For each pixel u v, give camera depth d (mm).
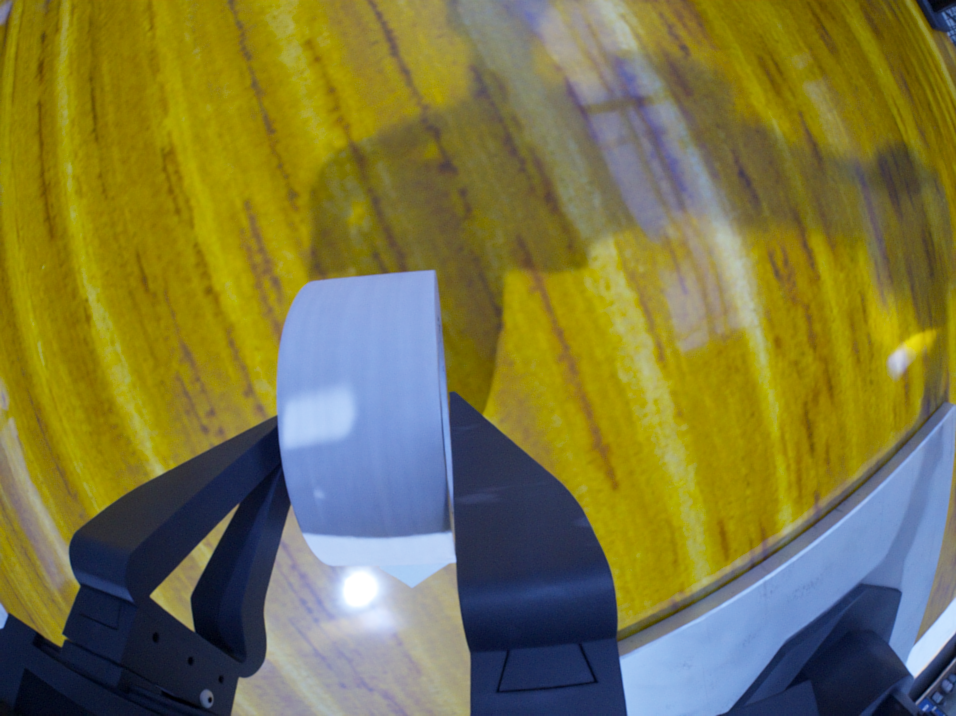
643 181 193
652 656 208
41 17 152
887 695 142
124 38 166
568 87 187
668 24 183
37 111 166
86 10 158
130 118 175
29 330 184
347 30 178
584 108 188
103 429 194
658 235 197
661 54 186
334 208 189
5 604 206
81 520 199
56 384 189
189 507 74
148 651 53
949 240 207
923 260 207
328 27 177
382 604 212
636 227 196
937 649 1587
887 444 220
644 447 208
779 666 209
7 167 169
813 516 221
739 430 210
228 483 88
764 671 217
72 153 174
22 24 149
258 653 86
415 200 190
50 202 176
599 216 195
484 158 189
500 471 78
